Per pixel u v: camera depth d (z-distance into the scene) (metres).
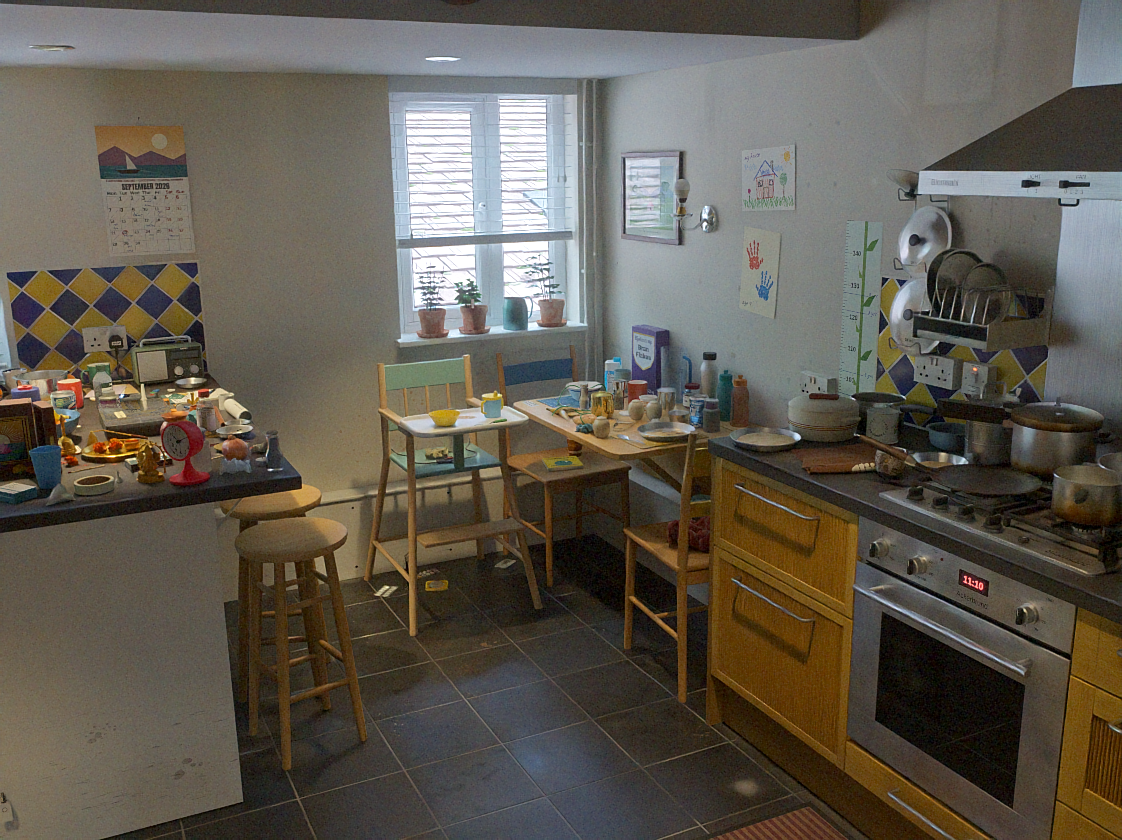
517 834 2.752
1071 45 2.544
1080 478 2.267
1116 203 2.477
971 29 2.802
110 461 2.913
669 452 3.584
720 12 2.953
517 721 3.305
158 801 2.799
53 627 2.588
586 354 4.808
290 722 3.320
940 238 2.933
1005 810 2.222
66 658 2.617
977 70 2.800
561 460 4.450
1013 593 2.134
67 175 3.764
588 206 4.693
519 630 3.942
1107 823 1.999
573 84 4.535
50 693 2.618
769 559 2.877
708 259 4.026
